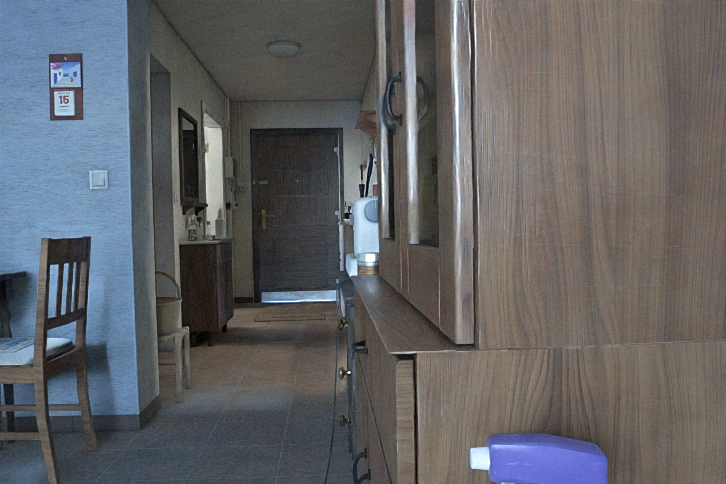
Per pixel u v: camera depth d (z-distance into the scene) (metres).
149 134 3.041
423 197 1.440
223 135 6.761
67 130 2.701
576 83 0.578
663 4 0.580
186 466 2.340
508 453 0.388
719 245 0.592
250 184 7.373
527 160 0.578
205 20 4.438
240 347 4.685
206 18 4.395
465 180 0.587
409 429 0.587
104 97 2.705
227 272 5.167
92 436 2.501
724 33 0.585
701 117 0.586
